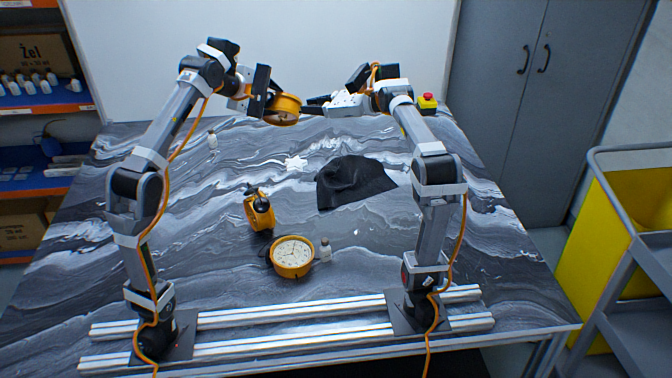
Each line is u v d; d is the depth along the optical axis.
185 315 1.115
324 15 1.737
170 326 1.028
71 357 1.068
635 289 1.570
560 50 1.993
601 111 2.217
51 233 1.387
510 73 2.033
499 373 1.984
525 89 2.092
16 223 2.304
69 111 1.923
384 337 1.095
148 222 0.875
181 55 1.761
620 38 1.991
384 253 1.324
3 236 2.344
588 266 1.669
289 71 1.856
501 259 1.306
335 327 1.131
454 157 0.873
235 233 1.388
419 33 1.828
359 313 1.163
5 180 2.181
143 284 0.930
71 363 1.056
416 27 1.811
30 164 2.288
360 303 1.150
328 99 1.252
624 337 1.529
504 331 1.123
